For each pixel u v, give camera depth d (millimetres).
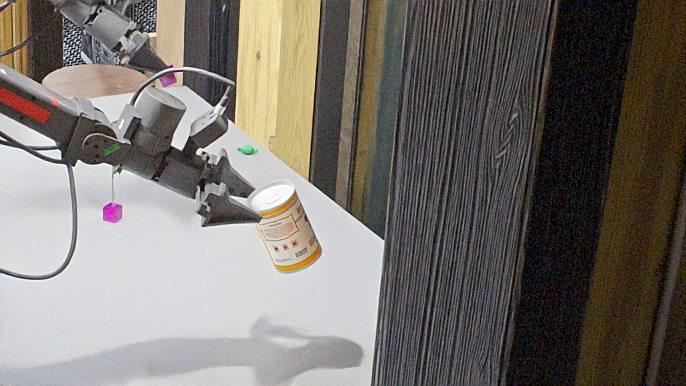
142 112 1921
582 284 1038
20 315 2139
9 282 2225
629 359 1115
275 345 2116
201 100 2965
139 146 1928
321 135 3124
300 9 2975
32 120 1864
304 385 2024
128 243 2371
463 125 1025
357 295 2270
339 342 2137
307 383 2030
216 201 1925
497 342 1035
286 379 2035
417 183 1087
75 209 1883
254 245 2398
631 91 996
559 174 980
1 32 3320
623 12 951
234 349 2097
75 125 1890
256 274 2308
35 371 2006
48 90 1892
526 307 1015
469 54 1005
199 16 3241
